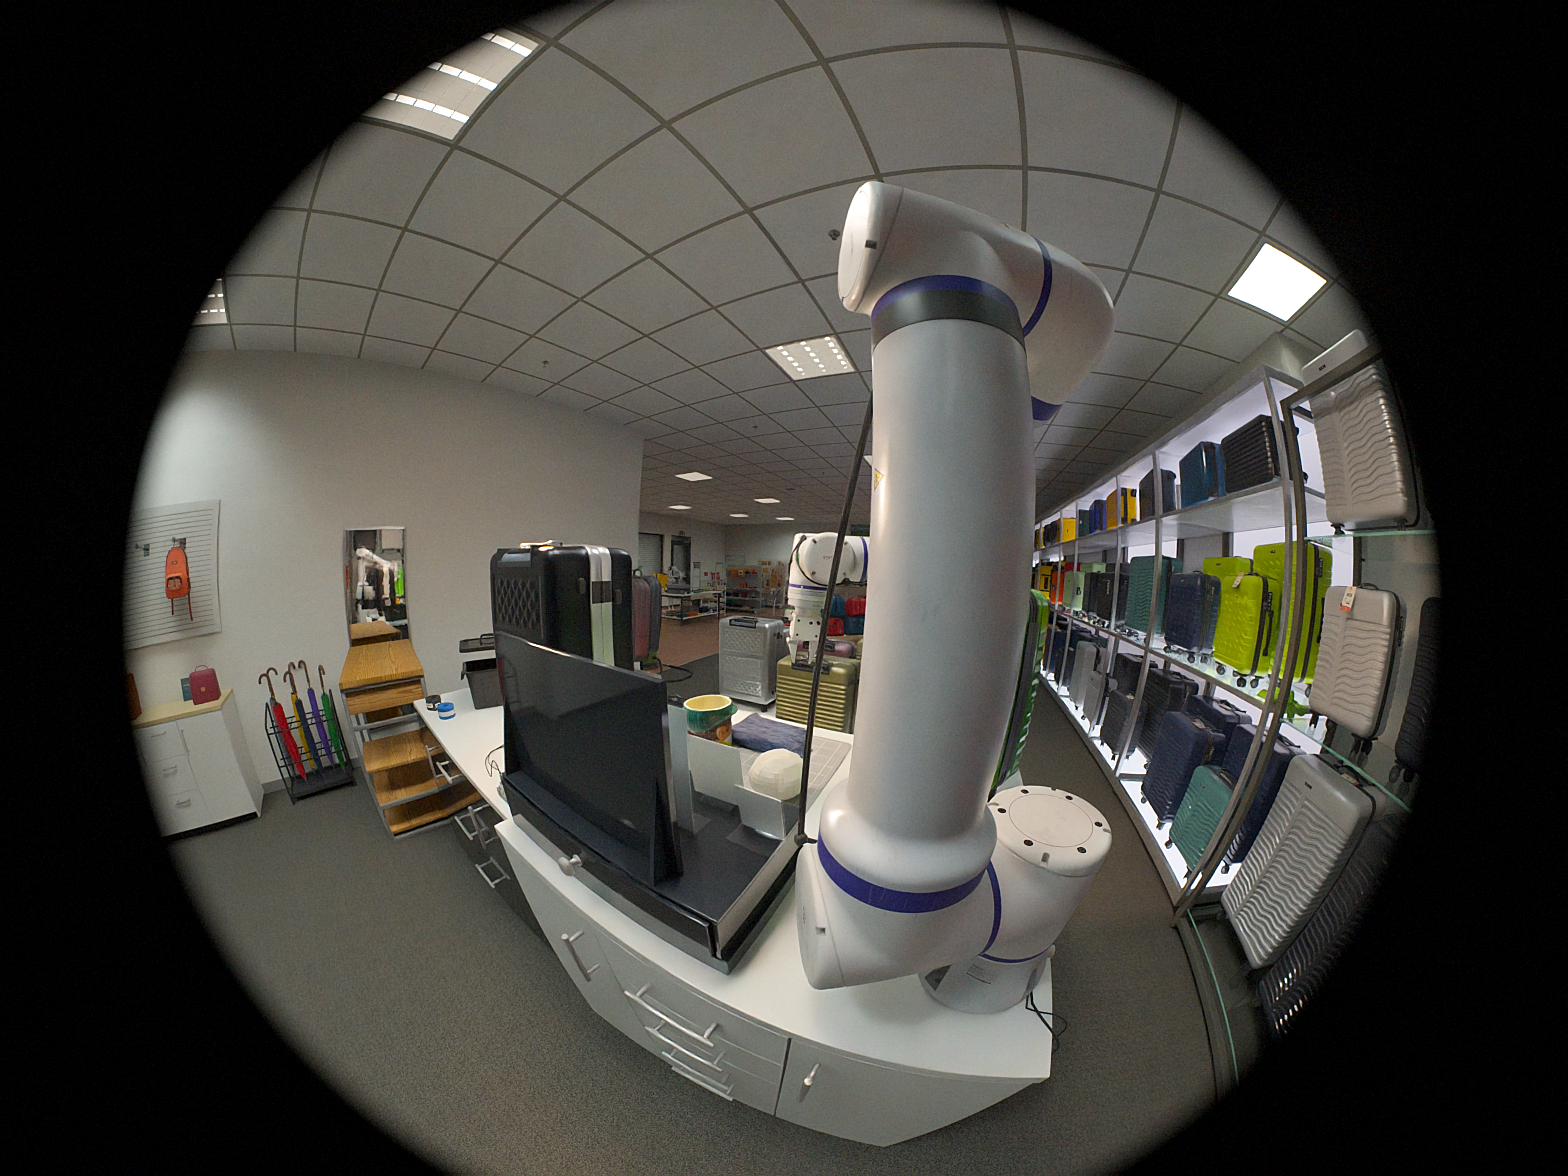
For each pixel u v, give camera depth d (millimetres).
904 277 176
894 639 222
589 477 3557
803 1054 271
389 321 1020
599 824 474
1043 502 6413
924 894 207
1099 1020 483
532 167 517
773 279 1555
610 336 2020
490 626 2758
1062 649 3836
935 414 185
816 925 241
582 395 2921
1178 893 791
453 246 756
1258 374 466
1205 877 664
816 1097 290
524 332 1729
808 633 858
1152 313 972
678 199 919
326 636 1401
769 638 2911
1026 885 252
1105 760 2143
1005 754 656
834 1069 254
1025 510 189
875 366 221
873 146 615
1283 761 585
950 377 176
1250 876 448
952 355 173
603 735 427
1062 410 2563
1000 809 341
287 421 801
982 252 153
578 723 452
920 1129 206
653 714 378
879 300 201
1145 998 459
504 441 2601
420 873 1027
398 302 916
